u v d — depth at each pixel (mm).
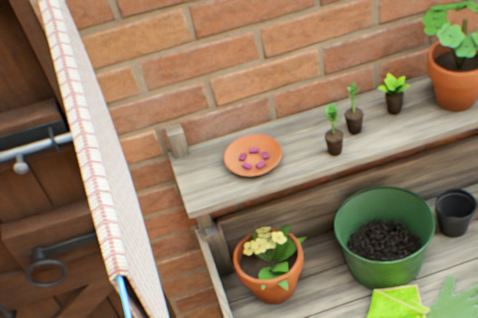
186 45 1209
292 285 1529
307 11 1240
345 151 1317
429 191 1699
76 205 1445
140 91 1246
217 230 1519
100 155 613
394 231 1643
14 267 1536
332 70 1356
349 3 1256
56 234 1443
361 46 1336
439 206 1631
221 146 1353
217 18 1188
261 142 1337
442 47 1331
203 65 1250
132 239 647
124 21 1138
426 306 1531
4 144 1236
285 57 1299
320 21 1263
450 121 1342
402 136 1329
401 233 1607
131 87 1233
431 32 1224
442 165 1640
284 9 1218
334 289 1585
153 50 1193
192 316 1812
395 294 1559
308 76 1348
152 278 716
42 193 1408
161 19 1155
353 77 1388
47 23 684
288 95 1367
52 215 1433
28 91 1228
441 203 1633
